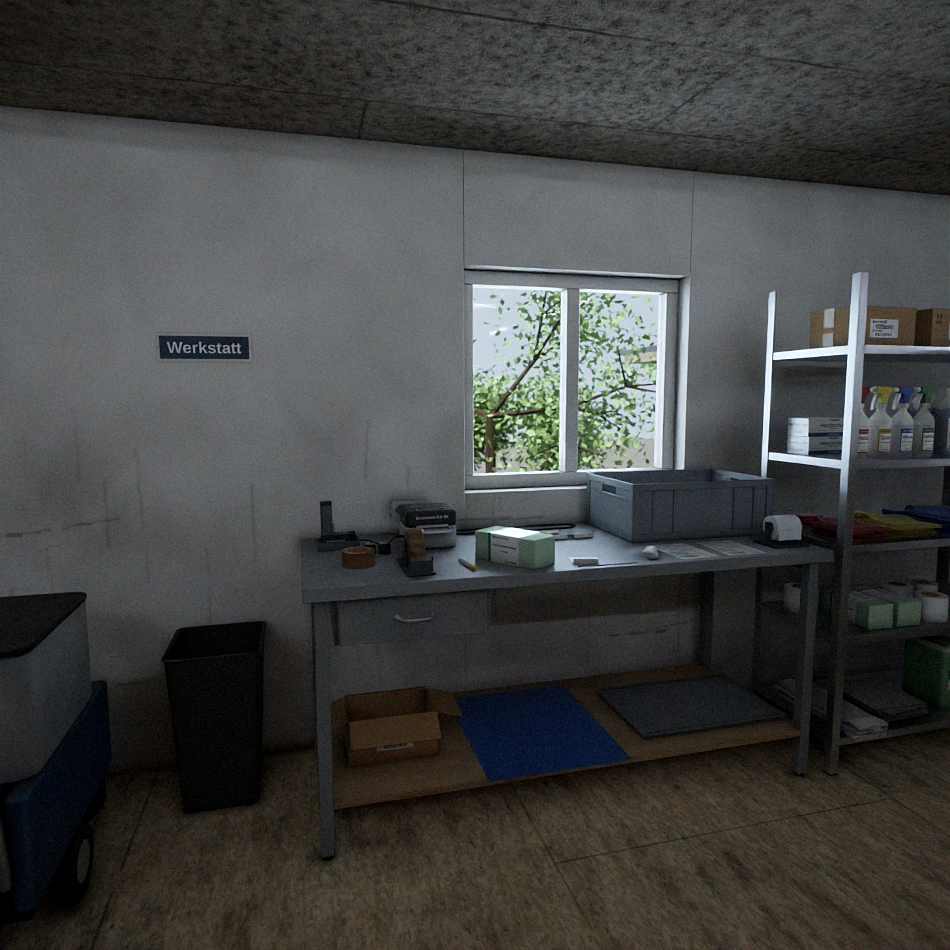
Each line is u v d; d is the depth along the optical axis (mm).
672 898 1841
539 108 2181
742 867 1961
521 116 2243
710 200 2824
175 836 2107
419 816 2204
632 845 2058
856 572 3241
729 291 2895
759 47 1804
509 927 1742
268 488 2488
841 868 1955
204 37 1745
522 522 2765
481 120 2274
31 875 1506
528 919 1768
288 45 1786
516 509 2751
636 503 2410
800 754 2412
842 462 2328
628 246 2752
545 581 2045
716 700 2613
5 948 1680
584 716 2514
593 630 2905
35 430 2270
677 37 1752
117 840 2089
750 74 1955
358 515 2586
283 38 1751
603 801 2283
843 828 2136
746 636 3116
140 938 1710
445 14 1644
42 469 2288
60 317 2252
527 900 1835
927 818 2185
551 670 2874
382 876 1929
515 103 2143
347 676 2645
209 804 2231
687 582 3001
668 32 1728
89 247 2252
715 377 2924
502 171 2583
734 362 2940
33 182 2190
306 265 2436
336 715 2233
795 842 2070
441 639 2729
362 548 2162
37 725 1570
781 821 2172
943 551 3036
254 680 2204
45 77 1960
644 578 2942
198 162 2308
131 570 2397
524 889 1876
